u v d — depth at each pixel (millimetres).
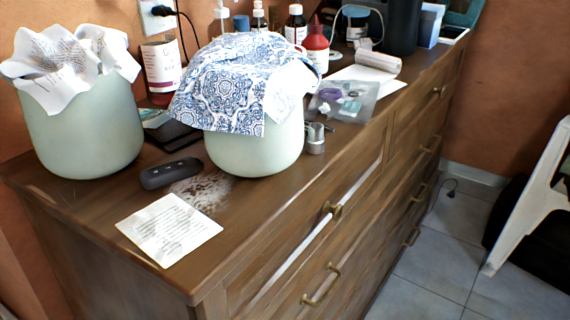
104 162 576
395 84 900
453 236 1753
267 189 596
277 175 624
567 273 1470
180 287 454
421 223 1668
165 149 682
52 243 712
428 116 1197
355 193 858
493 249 1526
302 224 683
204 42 970
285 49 575
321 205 726
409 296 1501
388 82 909
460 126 1995
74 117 532
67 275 754
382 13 1113
